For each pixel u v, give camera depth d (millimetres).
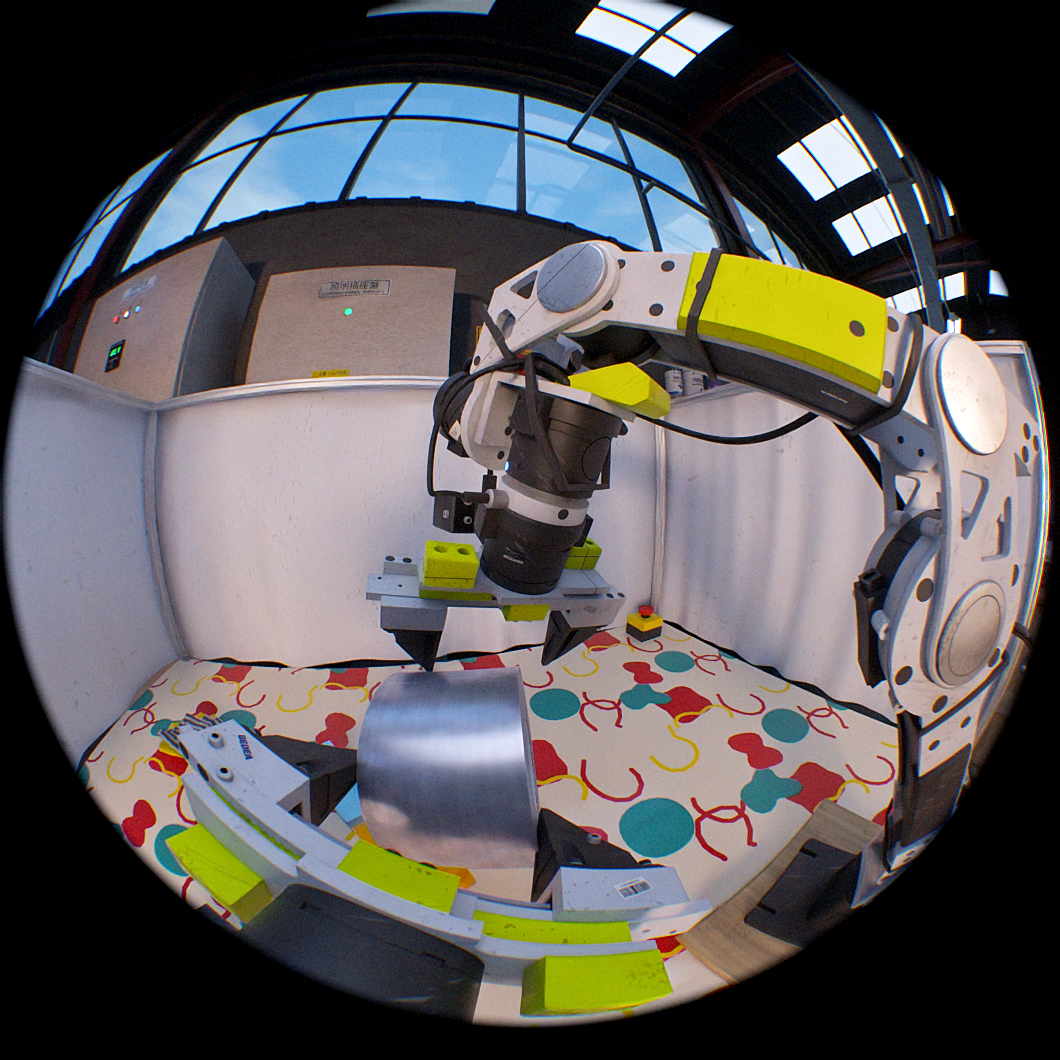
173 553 398
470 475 662
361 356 697
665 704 457
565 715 458
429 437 616
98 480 192
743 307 82
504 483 182
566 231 1114
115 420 225
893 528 80
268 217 650
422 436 610
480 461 210
